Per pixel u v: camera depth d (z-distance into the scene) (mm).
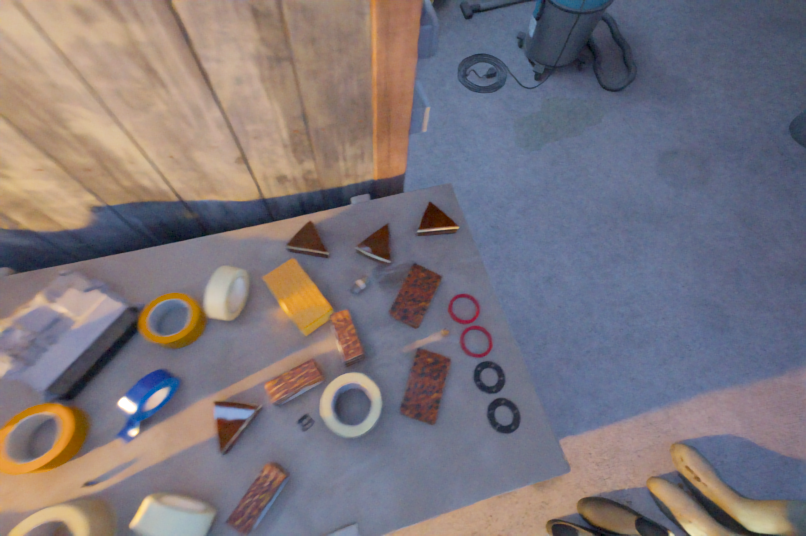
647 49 2560
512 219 2100
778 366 1869
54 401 896
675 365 1850
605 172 2226
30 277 993
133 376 916
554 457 884
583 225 2100
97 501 826
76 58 699
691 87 2455
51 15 644
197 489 841
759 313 1956
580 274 1997
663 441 1732
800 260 2062
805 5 2685
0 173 858
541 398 1771
